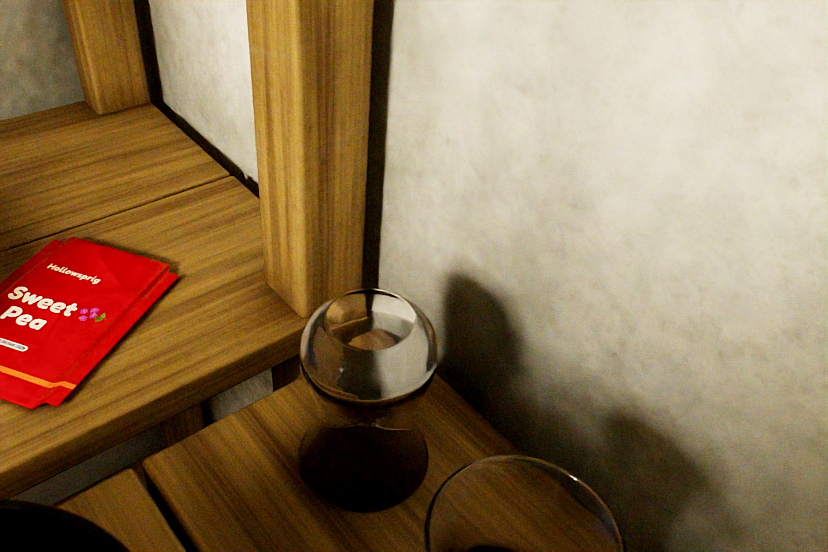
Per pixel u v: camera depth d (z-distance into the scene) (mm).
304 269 369
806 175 208
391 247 394
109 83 528
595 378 308
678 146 237
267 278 406
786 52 200
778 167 214
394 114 348
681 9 219
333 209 358
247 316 388
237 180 484
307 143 325
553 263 302
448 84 310
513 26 271
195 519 308
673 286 259
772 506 262
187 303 392
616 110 250
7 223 434
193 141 519
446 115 319
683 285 256
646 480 308
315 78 308
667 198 247
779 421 246
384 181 375
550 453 353
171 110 566
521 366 345
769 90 208
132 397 342
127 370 354
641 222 259
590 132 262
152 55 554
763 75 207
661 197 249
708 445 274
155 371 355
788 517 258
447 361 394
